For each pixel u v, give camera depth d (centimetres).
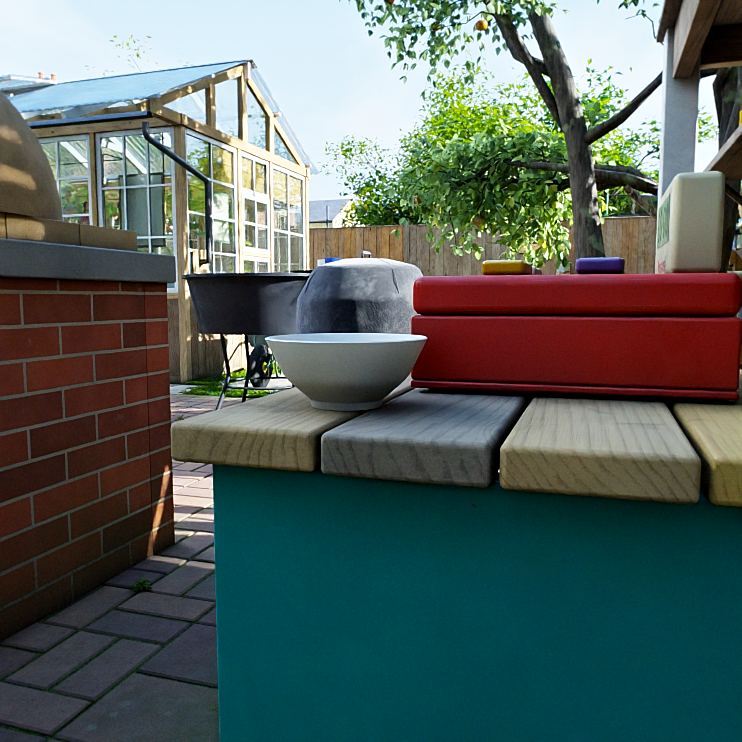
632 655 36.1
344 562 40.7
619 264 51.3
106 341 179.3
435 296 53.2
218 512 43.0
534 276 51.1
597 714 37.0
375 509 39.8
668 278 48.1
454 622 39.0
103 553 180.7
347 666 41.3
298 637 42.2
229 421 41.9
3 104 161.1
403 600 39.8
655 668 35.8
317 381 44.2
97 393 176.7
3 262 144.9
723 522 34.1
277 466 39.6
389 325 277.9
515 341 51.7
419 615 39.6
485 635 38.5
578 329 50.2
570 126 437.3
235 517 42.7
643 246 918.3
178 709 125.4
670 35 193.0
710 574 34.6
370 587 40.4
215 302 345.1
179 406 481.7
